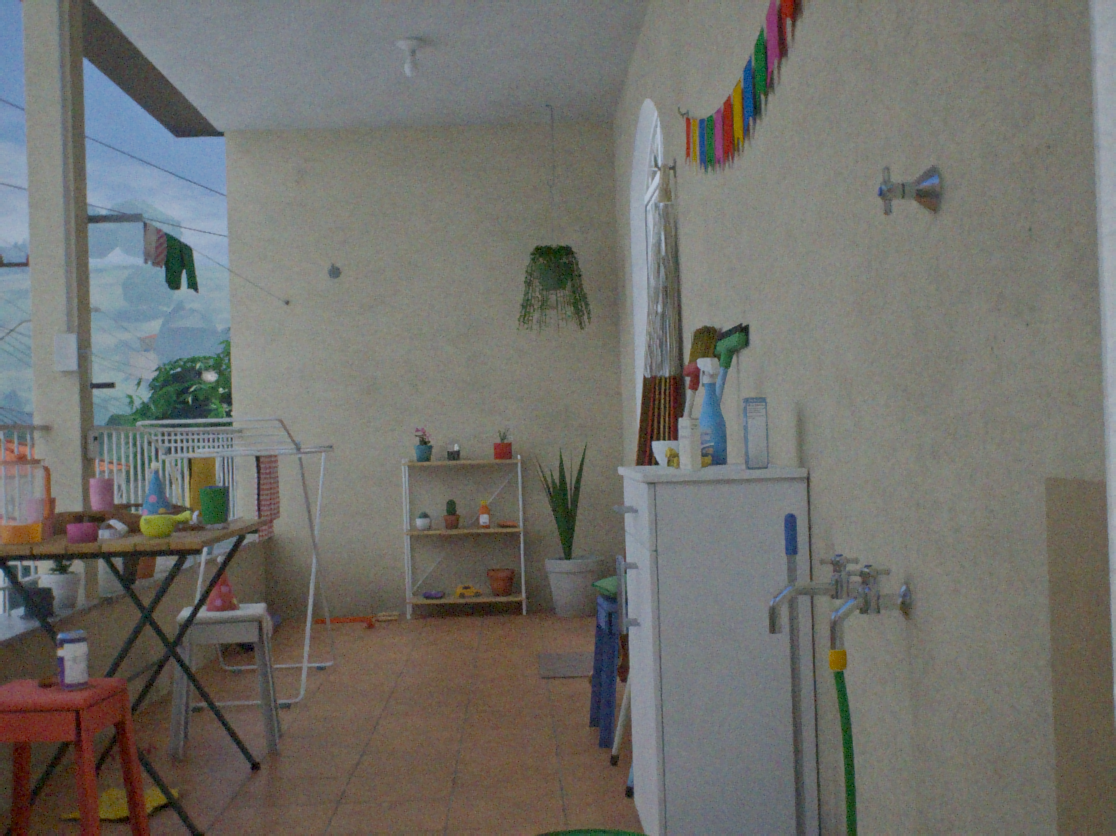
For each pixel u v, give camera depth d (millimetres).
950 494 1976
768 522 2928
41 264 4637
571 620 7432
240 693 5570
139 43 6153
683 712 2919
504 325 7954
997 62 1732
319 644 6849
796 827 2758
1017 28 1661
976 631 1882
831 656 2206
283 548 7906
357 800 3854
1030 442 1662
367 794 3916
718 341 3982
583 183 7976
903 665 2249
